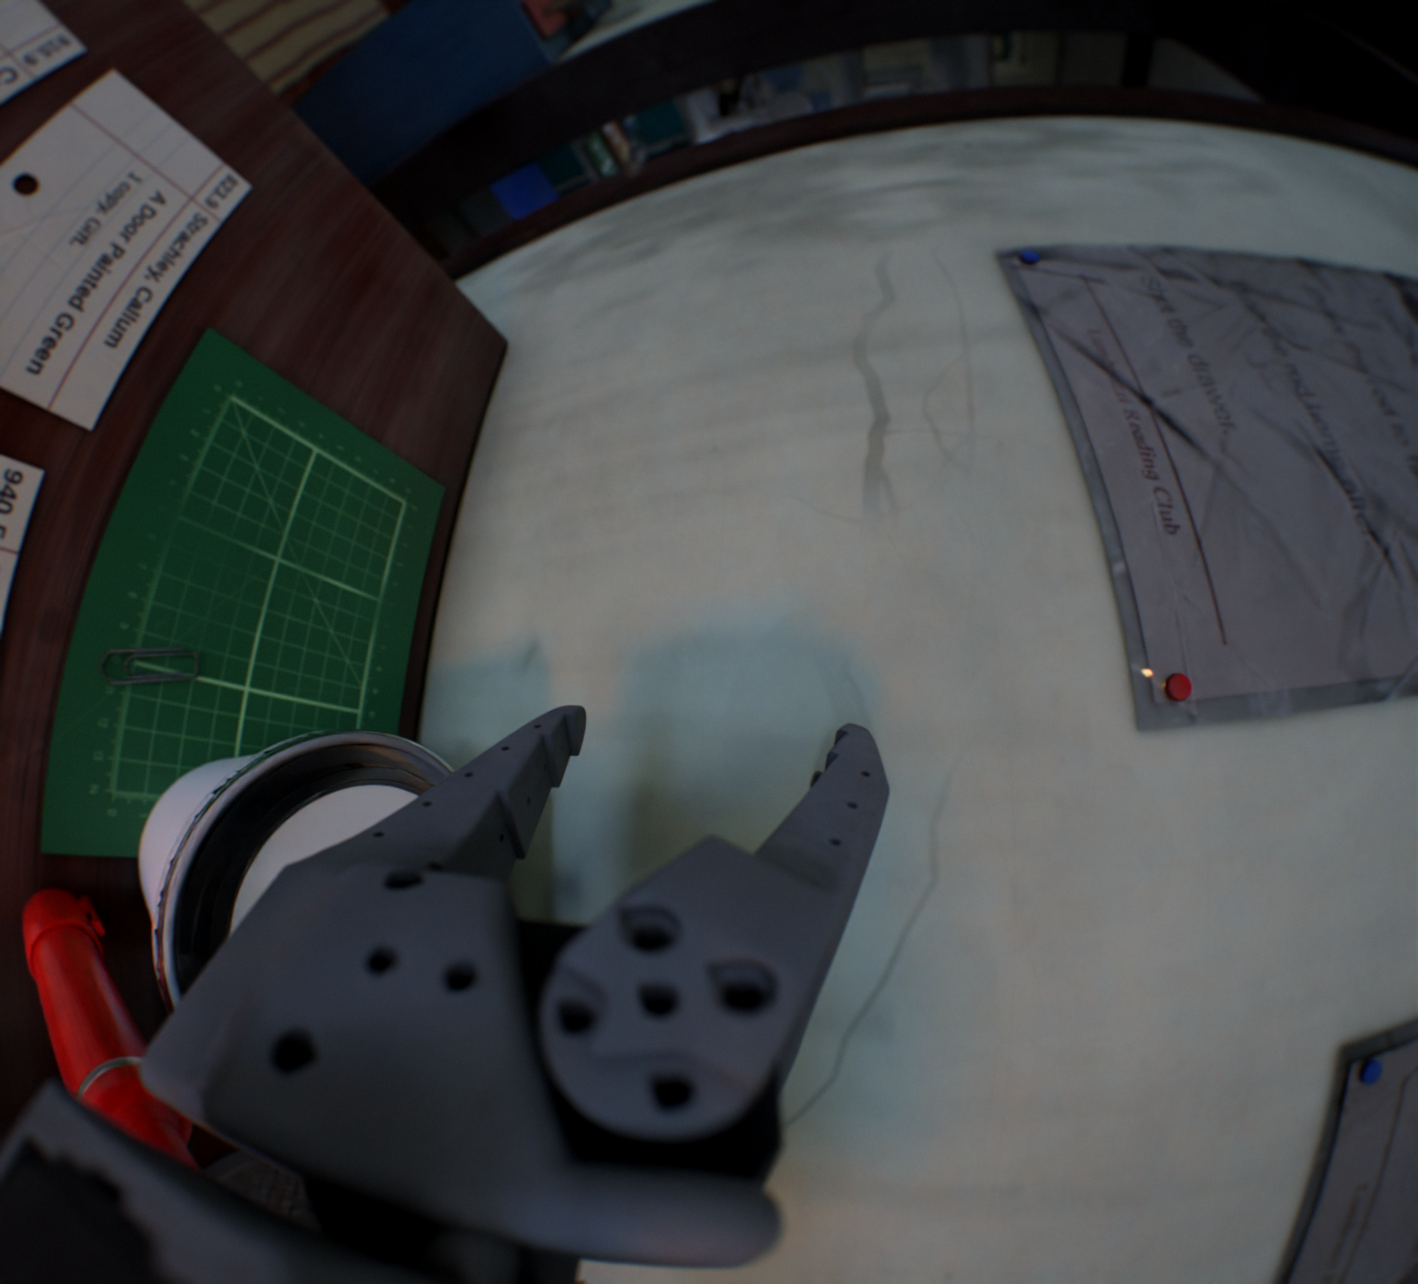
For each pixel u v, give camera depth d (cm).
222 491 12.4
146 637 10.0
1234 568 12.0
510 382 26.5
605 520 20.8
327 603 16.7
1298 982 8.3
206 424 11.5
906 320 18.8
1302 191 13.2
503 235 33.0
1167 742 12.0
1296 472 11.7
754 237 23.6
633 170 29.6
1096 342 15.5
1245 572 11.9
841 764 8.9
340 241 15.5
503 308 30.0
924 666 15.1
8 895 5.0
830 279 20.9
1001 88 21.0
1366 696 9.5
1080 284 16.3
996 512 15.6
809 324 20.4
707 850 5.3
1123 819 11.9
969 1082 11.1
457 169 81.1
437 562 22.8
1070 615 13.9
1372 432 10.5
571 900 16.7
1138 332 15.0
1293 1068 7.4
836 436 18.3
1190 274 14.7
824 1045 12.8
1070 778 12.8
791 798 15.3
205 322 10.9
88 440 7.9
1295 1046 7.6
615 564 19.9
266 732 13.9
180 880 5.7
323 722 16.2
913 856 13.7
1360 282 11.2
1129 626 13.2
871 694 15.4
